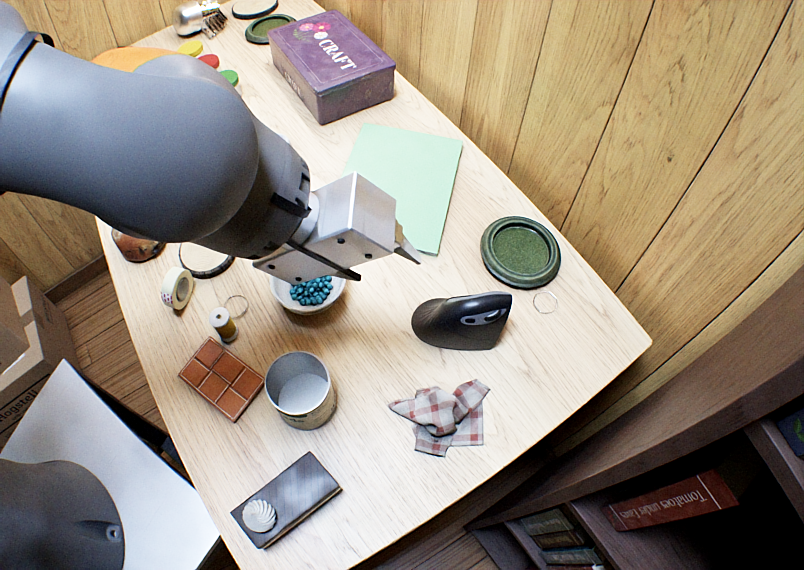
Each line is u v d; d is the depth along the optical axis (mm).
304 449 575
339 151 806
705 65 413
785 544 397
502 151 822
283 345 639
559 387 625
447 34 772
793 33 300
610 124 583
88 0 838
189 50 883
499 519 824
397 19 871
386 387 619
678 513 373
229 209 295
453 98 863
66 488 522
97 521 542
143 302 659
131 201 243
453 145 808
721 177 469
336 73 788
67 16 830
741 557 466
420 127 840
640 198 602
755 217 449
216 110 259
